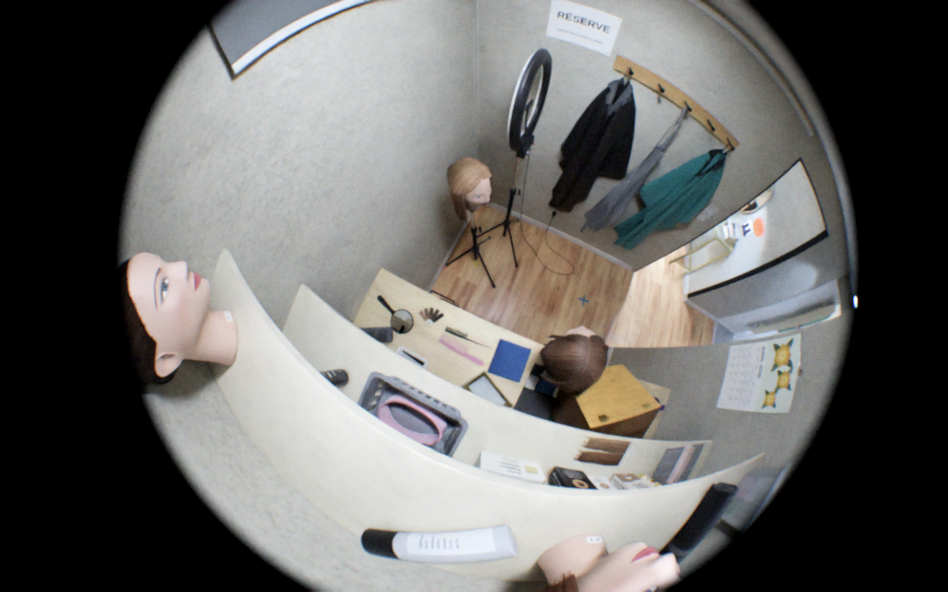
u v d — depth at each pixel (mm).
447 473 151
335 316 505
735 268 1133
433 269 1741
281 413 151
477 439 417
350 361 468
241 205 252
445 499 137
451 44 589
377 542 72
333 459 141
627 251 1732
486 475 159
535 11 459
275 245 393
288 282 473
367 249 832
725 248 1328
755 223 899
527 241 2036
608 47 490
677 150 732
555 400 770
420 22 388
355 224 701
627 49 452
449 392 457
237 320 185
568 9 396
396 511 122
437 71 644
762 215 798
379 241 896
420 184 1014
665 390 786
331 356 467
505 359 867
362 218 725
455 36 568
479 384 832
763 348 304
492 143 1377
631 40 402
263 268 368
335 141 449
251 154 227
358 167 589
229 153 169
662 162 854
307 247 515
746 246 1014
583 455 390
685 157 729
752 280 906
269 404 152
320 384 176
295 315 496
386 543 74
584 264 1972
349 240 702
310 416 158
